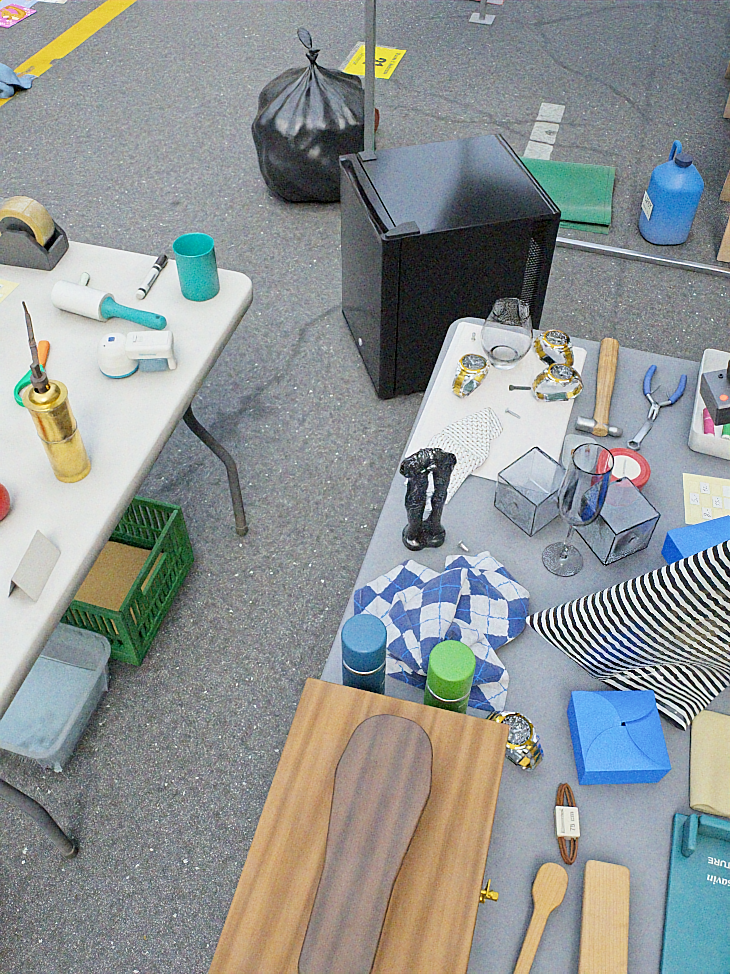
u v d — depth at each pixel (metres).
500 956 0.911
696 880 0.950
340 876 0.756
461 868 0.814
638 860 0.975
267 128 2.871
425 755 0.828
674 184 2.795
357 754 0.828
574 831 0.982
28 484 1.322
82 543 1.252
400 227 2.069
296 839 0.830
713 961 0.896
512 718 1.027
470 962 0.907
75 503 1.299
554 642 1.032
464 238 2.112
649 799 1.021
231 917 0.784
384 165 2.265
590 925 0.896
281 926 0.779
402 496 1.314
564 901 0.947
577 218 3.007
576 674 1.126
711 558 0.886
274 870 0.811
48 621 1.180
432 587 1.161
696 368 1.503
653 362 1.512
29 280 1.645
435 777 0.871
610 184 3.170
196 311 1.588
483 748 0.891
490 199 2.166
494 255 2.178
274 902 0.793
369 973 0.707
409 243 2.076
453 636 1.114
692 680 1.107
